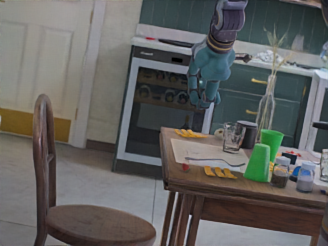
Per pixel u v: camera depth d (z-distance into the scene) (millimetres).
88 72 5584
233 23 2095
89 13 5525
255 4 5442
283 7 5431
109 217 2622
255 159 2243
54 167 2670
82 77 5609
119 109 5640
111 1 5498
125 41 5547
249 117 4994
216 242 3976
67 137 5699
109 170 5151
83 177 4852
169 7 5472
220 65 2196
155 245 3773
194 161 2353
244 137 2701
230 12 2087
